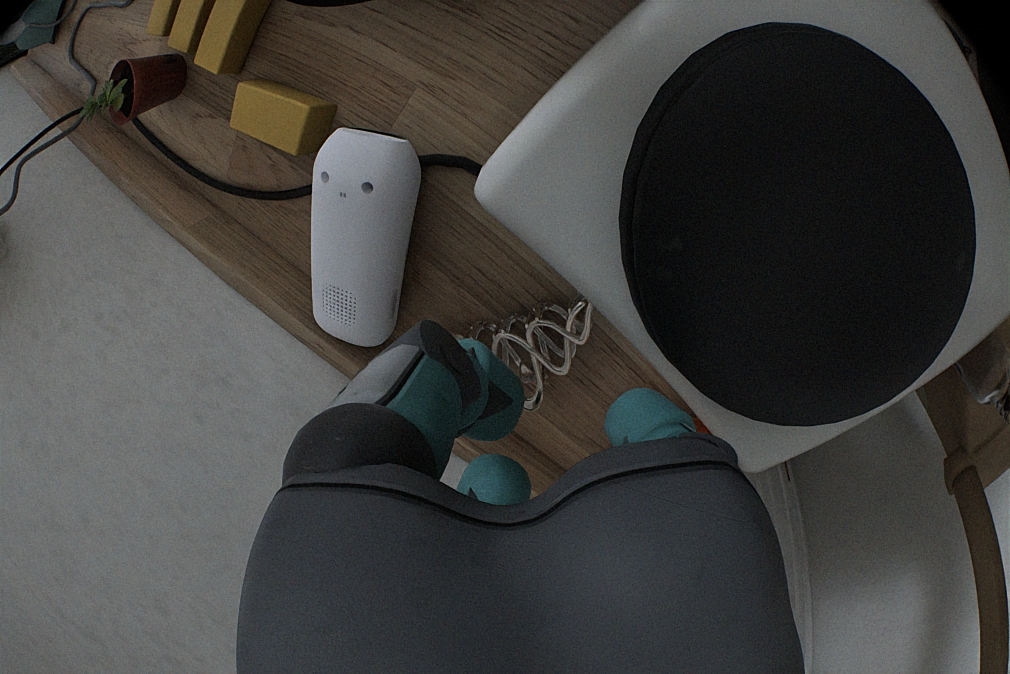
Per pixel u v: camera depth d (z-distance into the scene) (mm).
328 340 235
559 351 224
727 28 53
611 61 75
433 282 224
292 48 127
